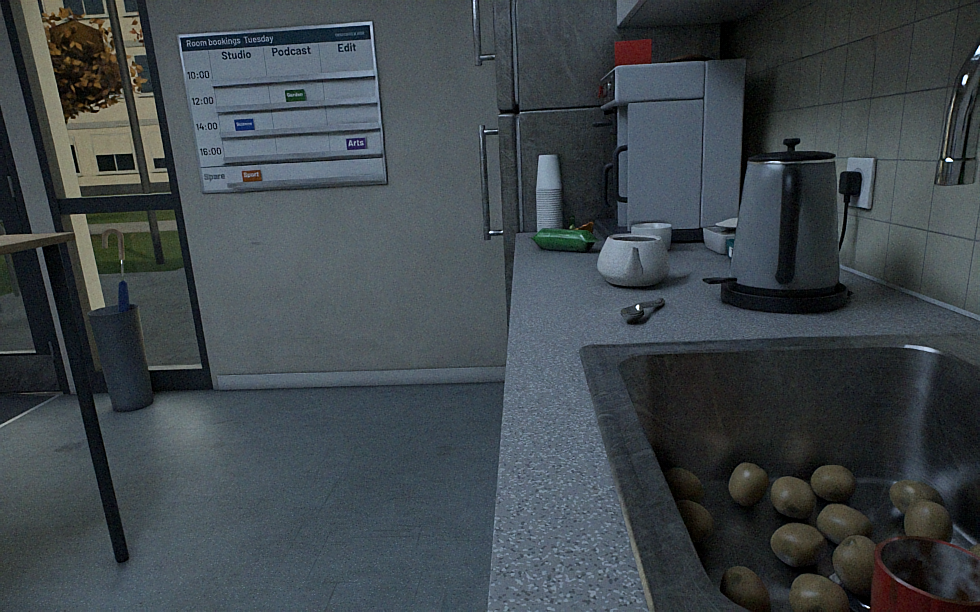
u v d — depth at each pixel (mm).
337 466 2490
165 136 3066
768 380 776
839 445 787
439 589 1760
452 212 3093
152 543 2045
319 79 2927
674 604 352
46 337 3377
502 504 467
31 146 3109
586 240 1485
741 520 724
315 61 2930
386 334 3274
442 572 1830
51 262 1707
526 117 1841
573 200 1897
